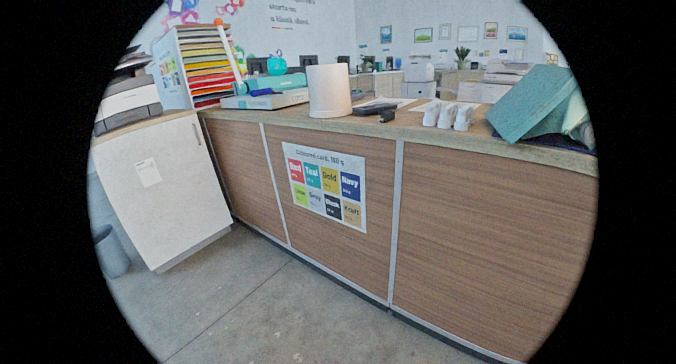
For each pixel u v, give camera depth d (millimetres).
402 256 808
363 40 9153
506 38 6214
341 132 730
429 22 7397
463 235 624
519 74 2197
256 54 6054
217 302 1134
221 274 1310
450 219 630
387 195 732
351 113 825
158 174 1173
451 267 695
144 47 3864
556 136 469
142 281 1248
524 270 548
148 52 3975
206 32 1387
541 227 483
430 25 7425
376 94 5199
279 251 1469
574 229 432
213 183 1461
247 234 1646
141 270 1333
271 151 1037
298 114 897
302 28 7045
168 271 1332
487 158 504
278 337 963
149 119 1118
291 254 1405
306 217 1094
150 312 1053
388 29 8345
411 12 7583
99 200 2318
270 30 6173
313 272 1298
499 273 599
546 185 445
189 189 1339
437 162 585
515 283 578
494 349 717
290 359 875
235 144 1230
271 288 1211
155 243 1228
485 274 629
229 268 1353
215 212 1519
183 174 1290
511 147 458
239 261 1404
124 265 1299
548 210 460
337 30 8348
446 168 576
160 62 1527
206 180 1418
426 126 599
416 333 940
